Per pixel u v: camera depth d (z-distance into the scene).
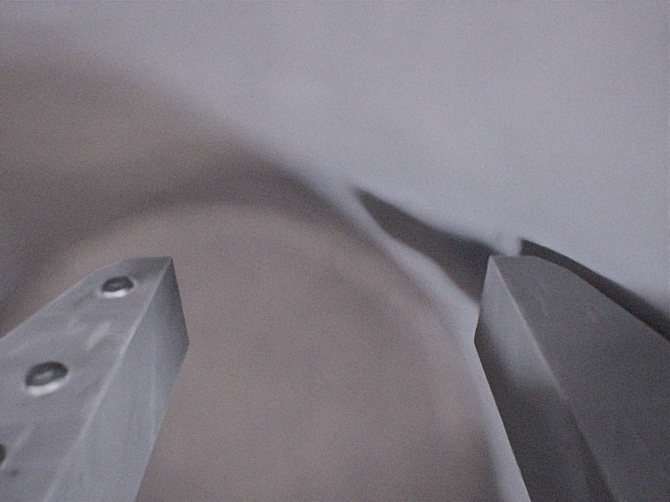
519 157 0.090
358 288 0.245
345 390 0.241
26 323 0.088
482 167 0.102
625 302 0.103
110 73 0.108
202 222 0.239
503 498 0.212
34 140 0.134
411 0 0.066
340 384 0.241
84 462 0.068
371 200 0.167
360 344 0.243
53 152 0.145
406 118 0.100
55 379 0.075
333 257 0.244
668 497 0.060
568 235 0.102
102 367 0.078
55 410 0.071
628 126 0.067
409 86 0.088
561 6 0.056
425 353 0.244
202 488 0.234
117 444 0.079
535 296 0.095
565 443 0.073
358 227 0.212
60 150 0.145
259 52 0.093
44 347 0.083
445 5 0.065
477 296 0.175
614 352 0.082
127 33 0.092
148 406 0.092
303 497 0.237
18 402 0.073
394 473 0.241
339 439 0.240
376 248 0.228
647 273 0.091
